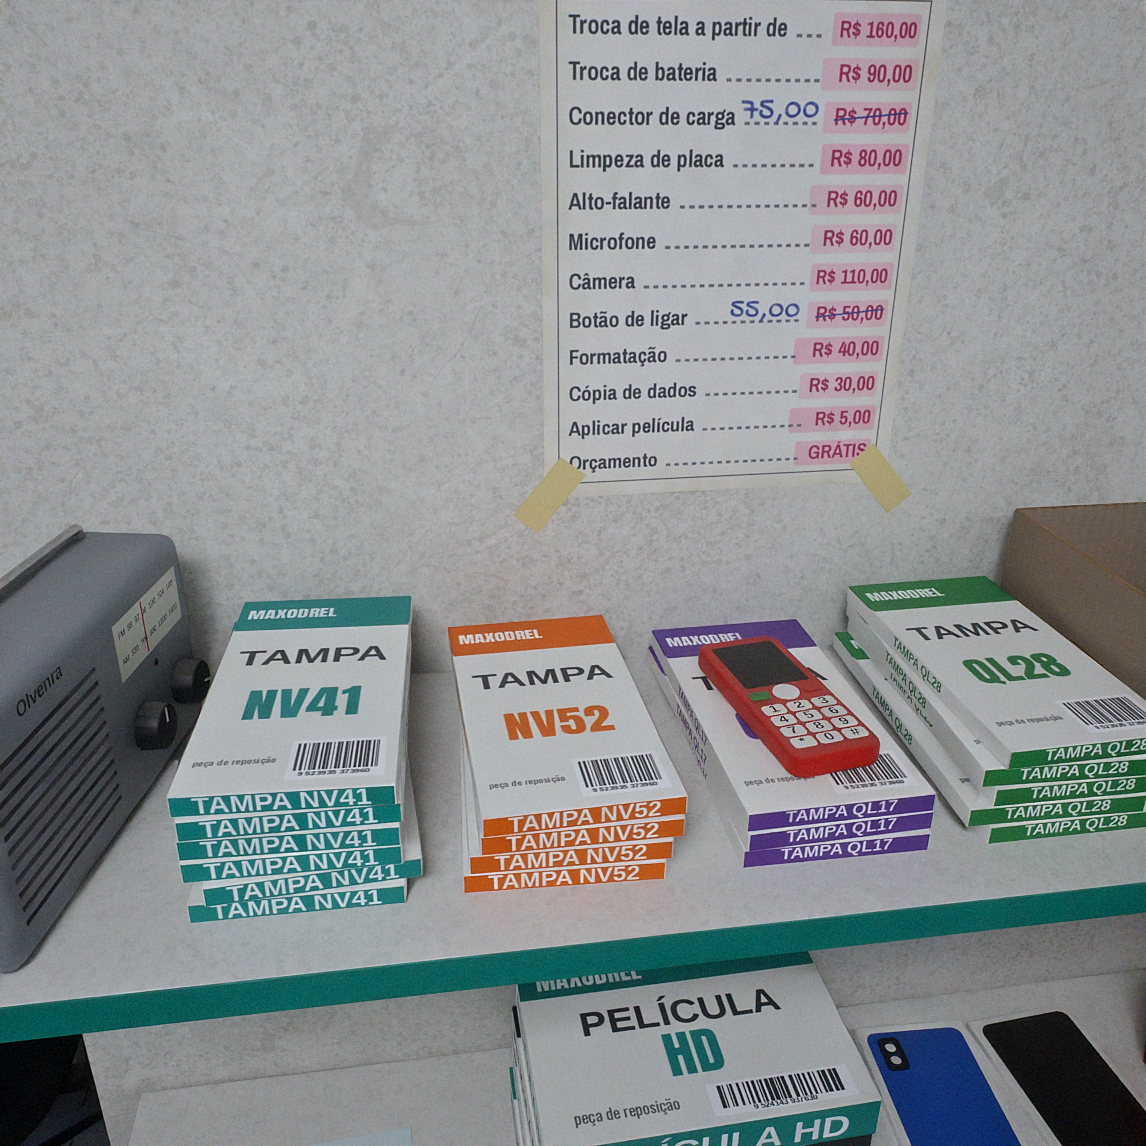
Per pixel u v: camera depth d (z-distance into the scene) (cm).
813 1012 67.7
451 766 56.1
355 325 56.0
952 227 59.0
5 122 49.7
